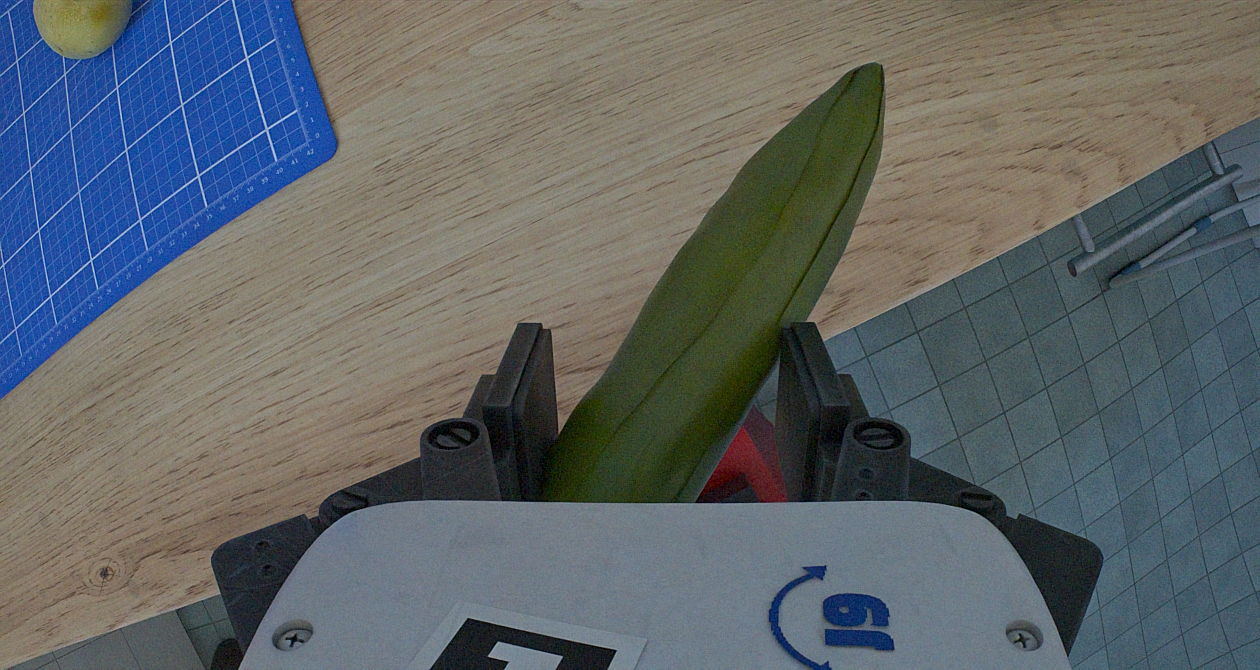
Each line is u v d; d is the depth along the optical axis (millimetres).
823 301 323
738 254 166
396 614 76
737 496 966
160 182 360
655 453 151
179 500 359
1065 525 1141
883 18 319
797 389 143
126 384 364
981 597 74
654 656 69
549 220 337
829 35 323
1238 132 1020
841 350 1196
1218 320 1096
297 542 112
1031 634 68
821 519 92
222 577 103
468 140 341
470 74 342
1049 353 1151
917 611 72
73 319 368
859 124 183
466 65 342
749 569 82
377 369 345
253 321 354
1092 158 306
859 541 86
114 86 367
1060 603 88
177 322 360
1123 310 1130
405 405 344
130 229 362
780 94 325
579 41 336
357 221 347
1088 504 1136
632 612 75
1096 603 1127
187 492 359
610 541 89
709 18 329
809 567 81
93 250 366
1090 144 306
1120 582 1121
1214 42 294
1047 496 1148
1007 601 73
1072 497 1141
